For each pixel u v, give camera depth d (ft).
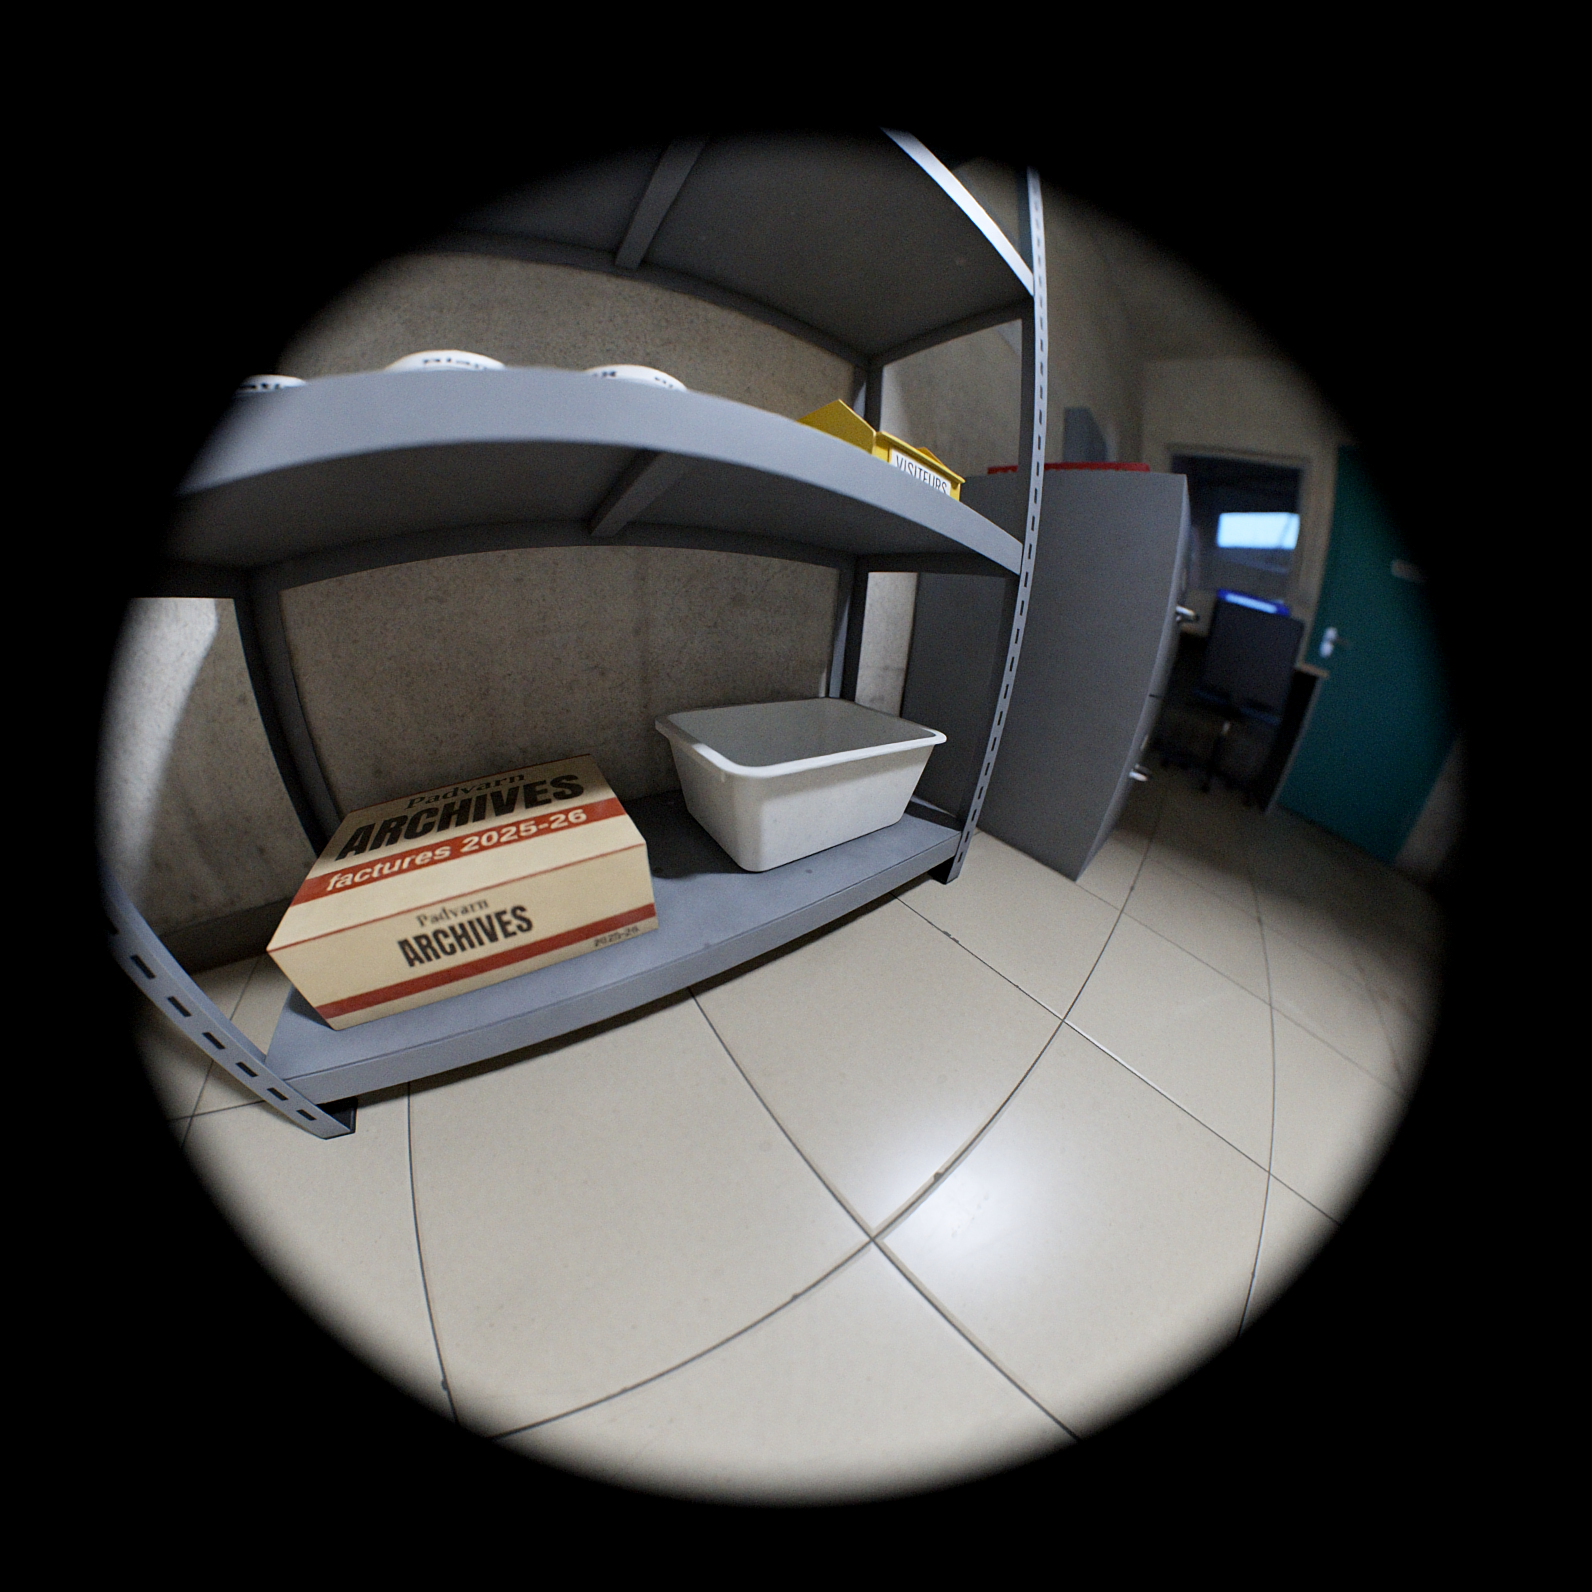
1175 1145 0.668
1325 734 3.179
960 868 2.010
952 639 2.364
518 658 1.366
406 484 0.515
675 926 1.184
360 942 0.600
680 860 1.498
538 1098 0.875
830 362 1.357
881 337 1.189
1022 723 2.123
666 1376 0.318
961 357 1.669
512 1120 0.792
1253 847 2.574
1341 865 2.266
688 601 1.693
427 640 1.101
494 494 0.755
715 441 0.538
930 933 1.660
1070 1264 0.478
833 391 1.466
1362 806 2.701
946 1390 0.282
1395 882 1.828
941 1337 0.395
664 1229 0.629
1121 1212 0.555
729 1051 1.129
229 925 0.755
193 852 0.601
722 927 1.199
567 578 1.337
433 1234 0.441
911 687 2.758
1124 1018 1.164
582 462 0.682
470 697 1.306
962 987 1.386
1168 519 1.072
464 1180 0.596
